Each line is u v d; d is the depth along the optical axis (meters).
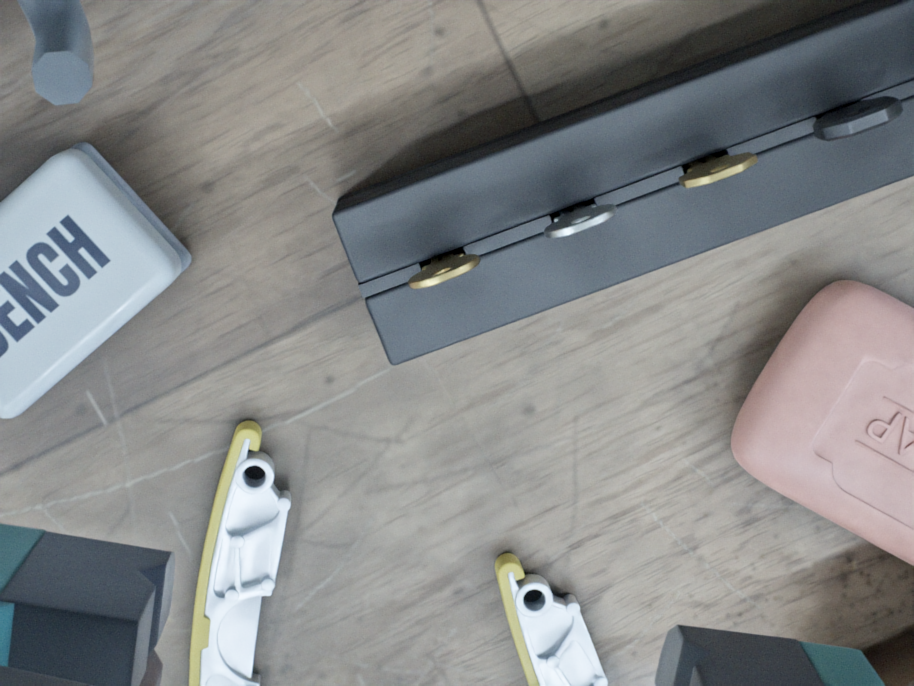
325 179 0.426
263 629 0.455
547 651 0.452
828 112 0.393
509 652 0.459
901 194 0.430
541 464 0.446
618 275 0.397
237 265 0.431
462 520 0.449
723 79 0.386
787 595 0.457
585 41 0.419
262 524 0.441
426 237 0.394
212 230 0.428
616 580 0.454
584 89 0.422
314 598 0.453
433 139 0.424
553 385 0.440
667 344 0.438
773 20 0.418
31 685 0.069
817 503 0.425
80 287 0.401
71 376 0.437
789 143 0.391
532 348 0.438
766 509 0.450
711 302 0.436
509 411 0.442
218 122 0.422
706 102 0.387
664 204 0.393
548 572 0.453
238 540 0.440
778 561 0.454
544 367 0.439
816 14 0.418
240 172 0.425
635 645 0.459
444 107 0.422
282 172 0.425
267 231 0.429
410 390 0.440
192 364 0.437
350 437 0.442
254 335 0.435
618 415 0.443
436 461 0.445
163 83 0.419
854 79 0.387
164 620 0.116
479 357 0.438
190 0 0.414
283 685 0.459
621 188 0.392
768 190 0.393
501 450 0.444
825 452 0.419
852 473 0.420
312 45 0.417
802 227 0.432
